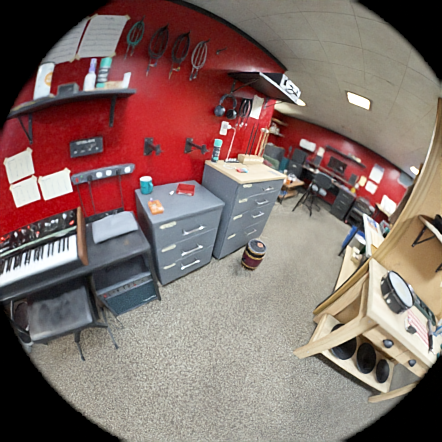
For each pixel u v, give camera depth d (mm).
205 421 339
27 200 316
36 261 262
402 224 563
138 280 768
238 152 1445
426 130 456
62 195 527
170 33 404
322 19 240
